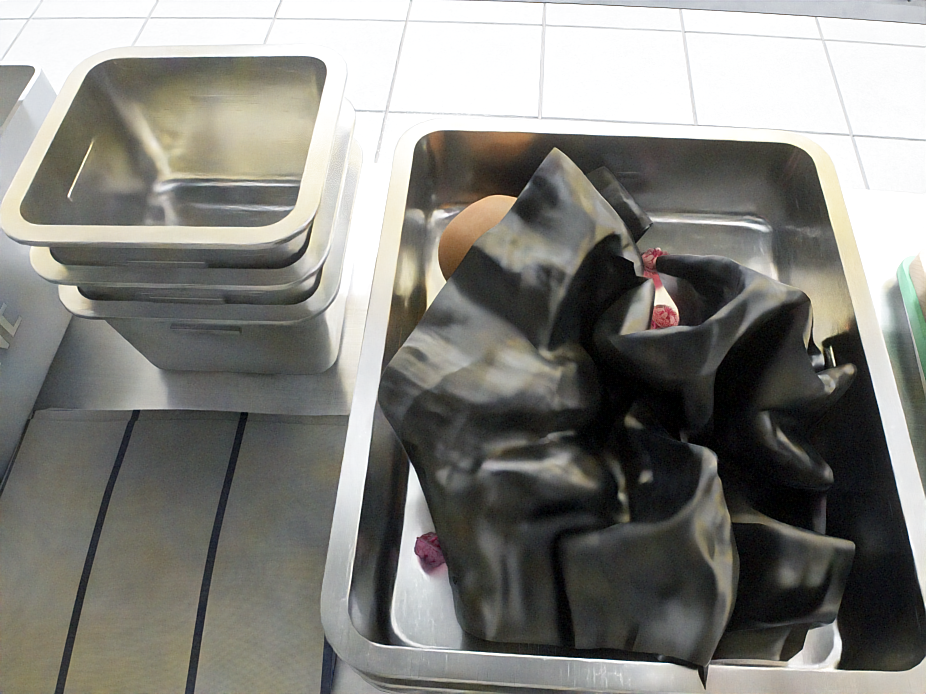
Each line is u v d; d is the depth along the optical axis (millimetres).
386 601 365
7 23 1100
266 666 398
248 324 447
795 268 447
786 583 327
